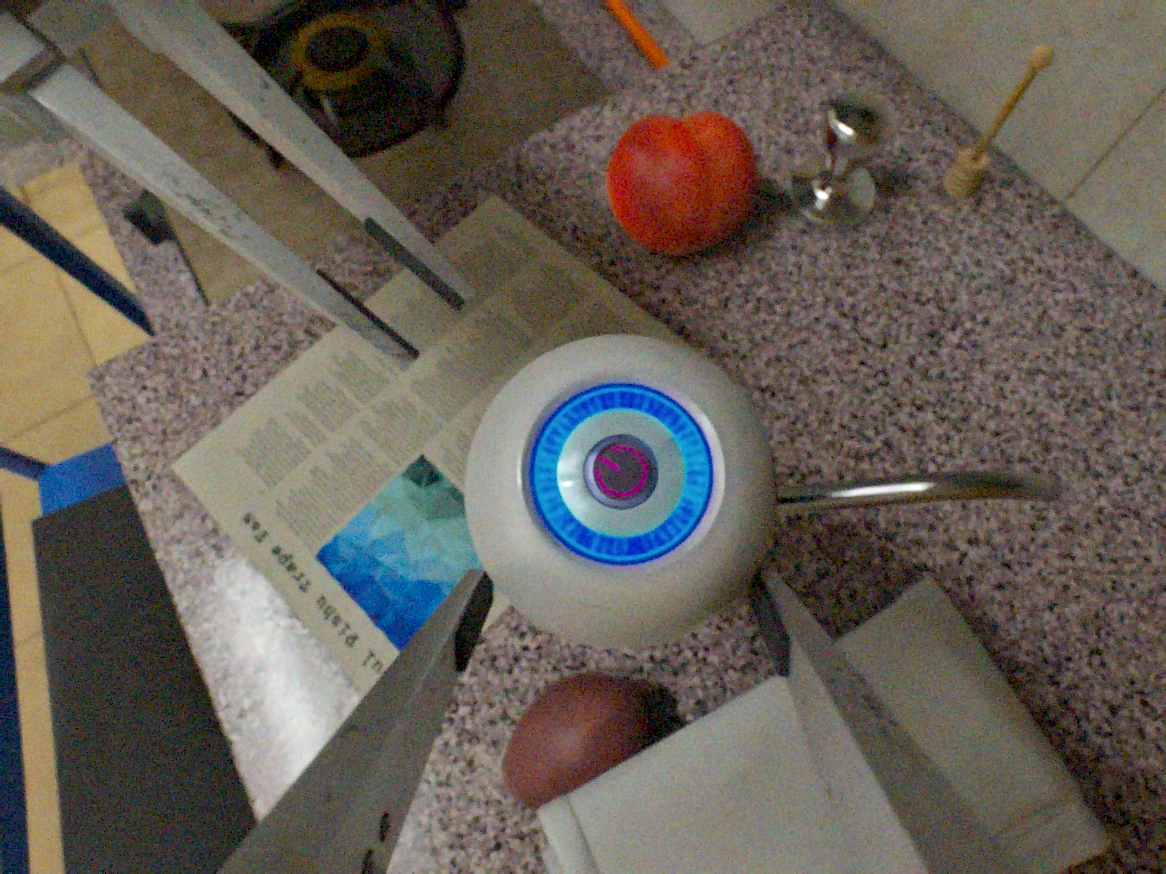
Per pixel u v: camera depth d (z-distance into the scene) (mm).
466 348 465
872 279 467
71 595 1025
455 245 496
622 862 288
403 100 643
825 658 123
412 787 111
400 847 362
